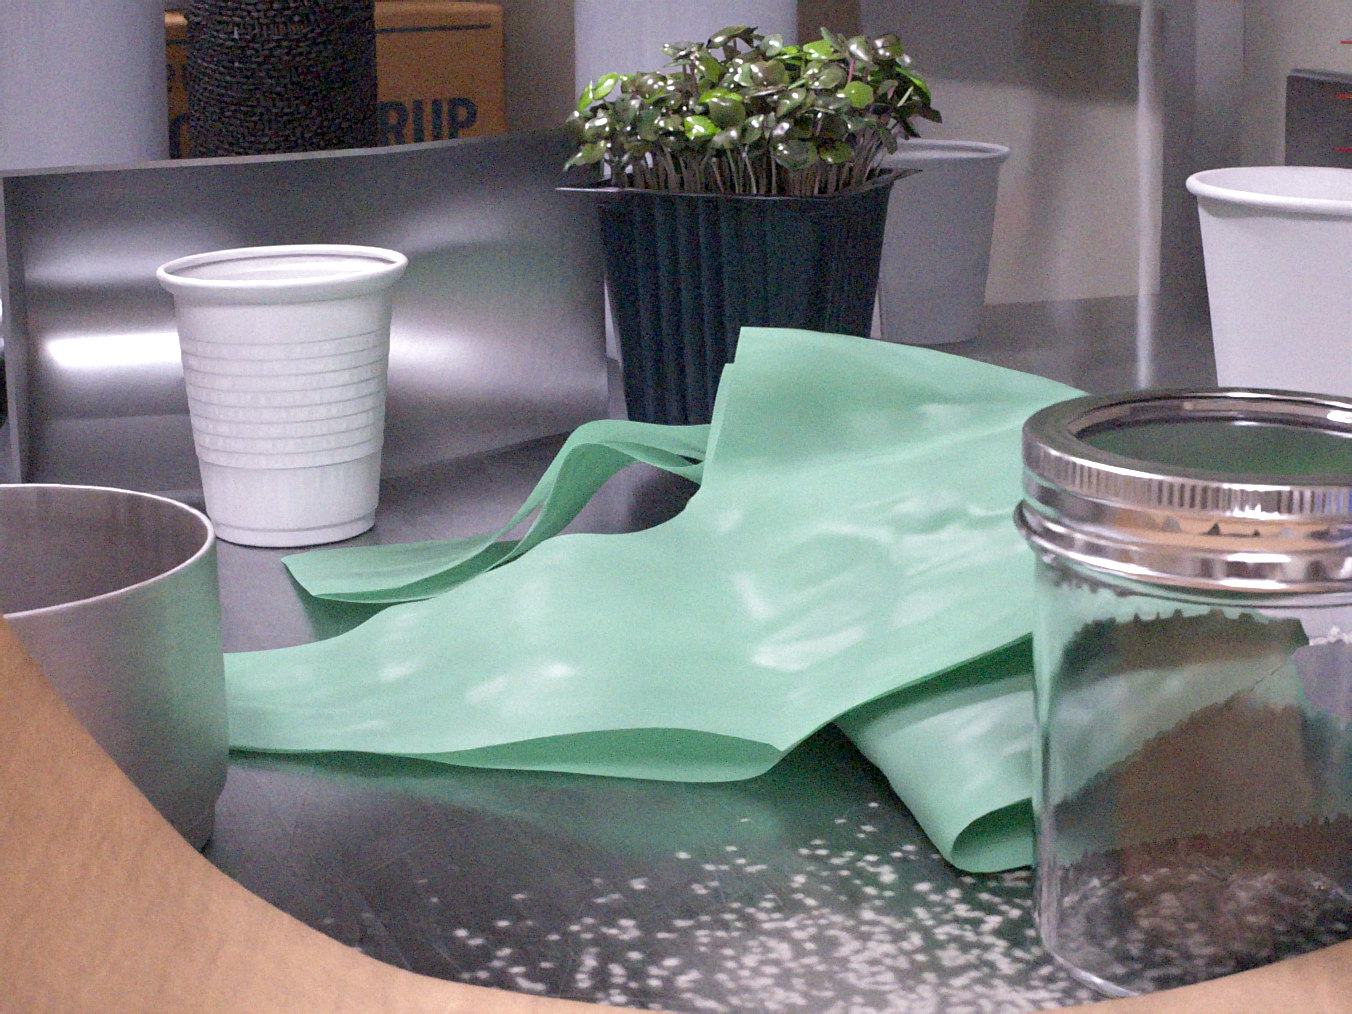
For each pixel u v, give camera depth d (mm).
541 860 434
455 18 1748
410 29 1737
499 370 778
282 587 610
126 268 750
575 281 783
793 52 748
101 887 328
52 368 747
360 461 650
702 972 387
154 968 327
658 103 691
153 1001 323
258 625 577
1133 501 343
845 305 734
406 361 769
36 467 723
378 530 664
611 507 687
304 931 352
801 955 393
